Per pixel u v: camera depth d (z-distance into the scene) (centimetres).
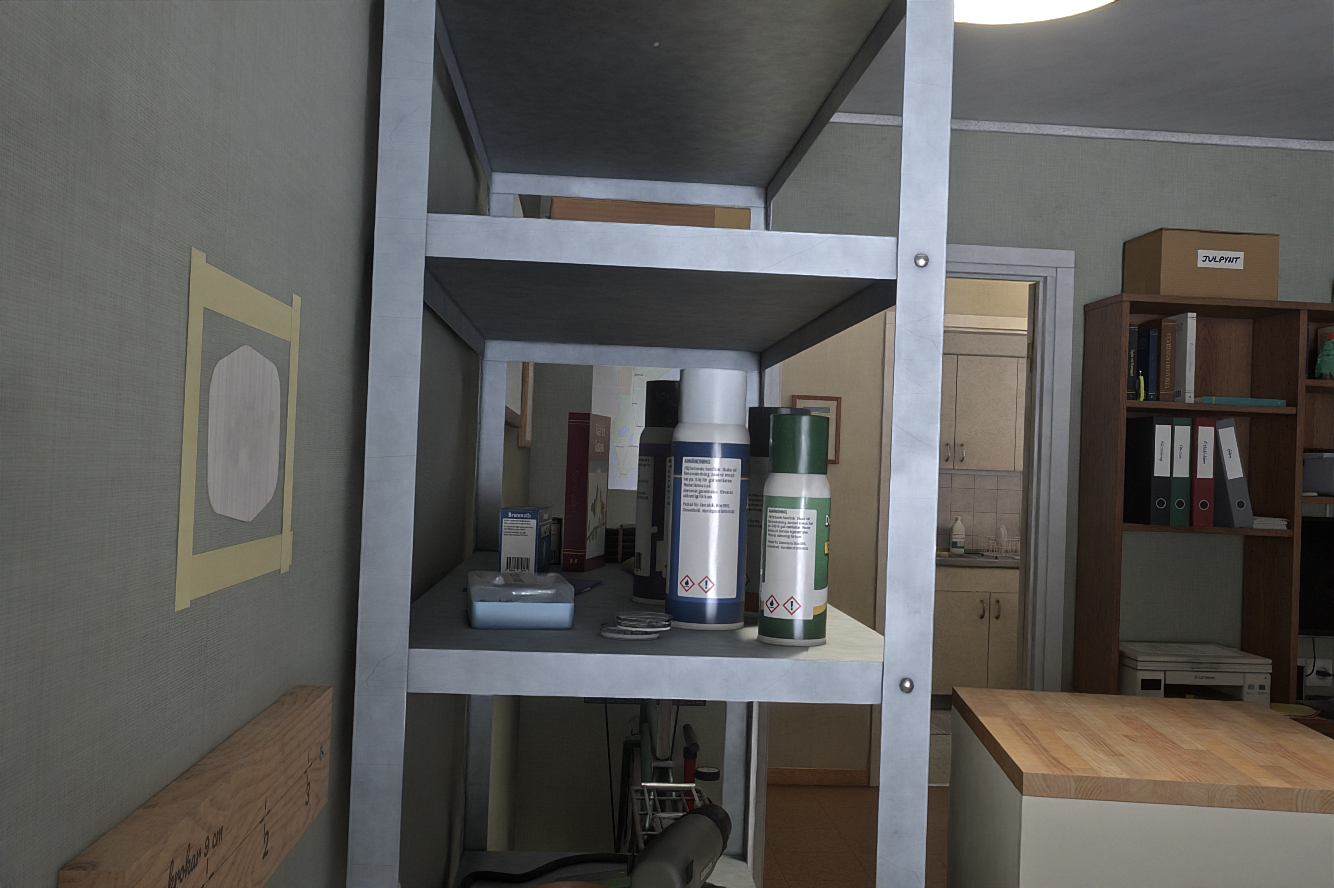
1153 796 192.7
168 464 49.0
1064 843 193.6
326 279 76.8
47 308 37.5
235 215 56.8
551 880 161.7
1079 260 386.3
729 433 100.2
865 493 547.5
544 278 113.0
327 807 83.7
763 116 141.6
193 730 53.6
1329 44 306.3
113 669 44.0
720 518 99.8
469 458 176.8
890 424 547.5
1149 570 386.2
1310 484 374.3
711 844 109.8
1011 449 756.1
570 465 147.0
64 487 39.2
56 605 39.0
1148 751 212.5
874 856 445.8
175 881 45.1
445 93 132.5
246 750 56.6
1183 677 348.8
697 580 99.6
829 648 91.9
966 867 243.4
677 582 100.5
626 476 375.1
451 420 151.2
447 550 152.6
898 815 86.3
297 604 72.4
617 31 115.5
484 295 126.6
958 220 383.8
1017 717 238.1
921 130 87.2
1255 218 390.5
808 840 462.0
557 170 172.0
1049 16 168.1
